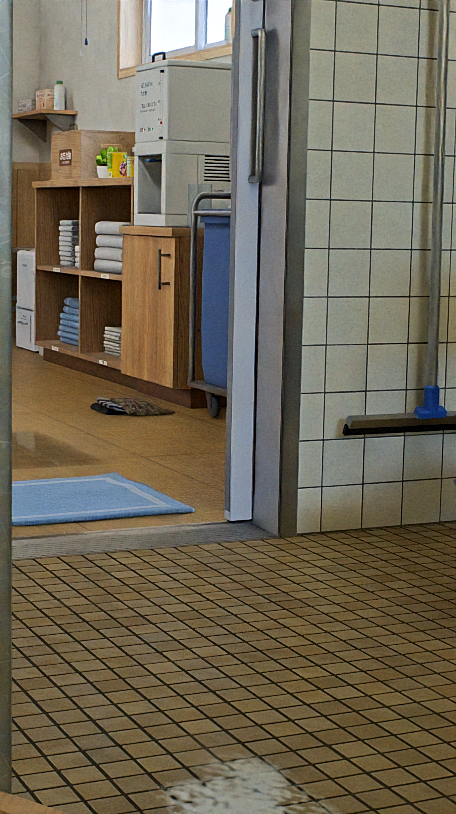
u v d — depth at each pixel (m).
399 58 2.978
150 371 5.101
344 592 2.568
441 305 3.099
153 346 5.066
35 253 6.410
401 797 1.660
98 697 1.980
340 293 2.990
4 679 0.621
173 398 5.097
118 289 5.964
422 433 3.121
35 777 1.694
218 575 2.669
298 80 2.880
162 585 2.588
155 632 2.299
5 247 0.597
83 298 5.904
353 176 2.968
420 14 2.987
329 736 1.849
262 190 3.011
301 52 2.875
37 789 1.661
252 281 3.047
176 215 5.047
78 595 2.508
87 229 5.874
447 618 2.410
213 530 3.041
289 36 2.876
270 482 3.027
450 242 3.089
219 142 5.084
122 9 6.437
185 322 4.911
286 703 1.972
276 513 3.007
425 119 3.023
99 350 5.963
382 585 2.620
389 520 3.114
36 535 2.948
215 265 4.619
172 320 4.902
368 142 2.973
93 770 1.719
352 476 3.059
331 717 1.921
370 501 3.087
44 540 2.915
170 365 4.932
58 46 7.255
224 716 1.918
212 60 5.584
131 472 3.715
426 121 3.025
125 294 5.296
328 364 3.000
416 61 2.996
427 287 3.079
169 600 2.488
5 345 0.602
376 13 2.942
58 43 7.253
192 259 4.736
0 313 0.599
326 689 2.034
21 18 7.470
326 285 2.974
